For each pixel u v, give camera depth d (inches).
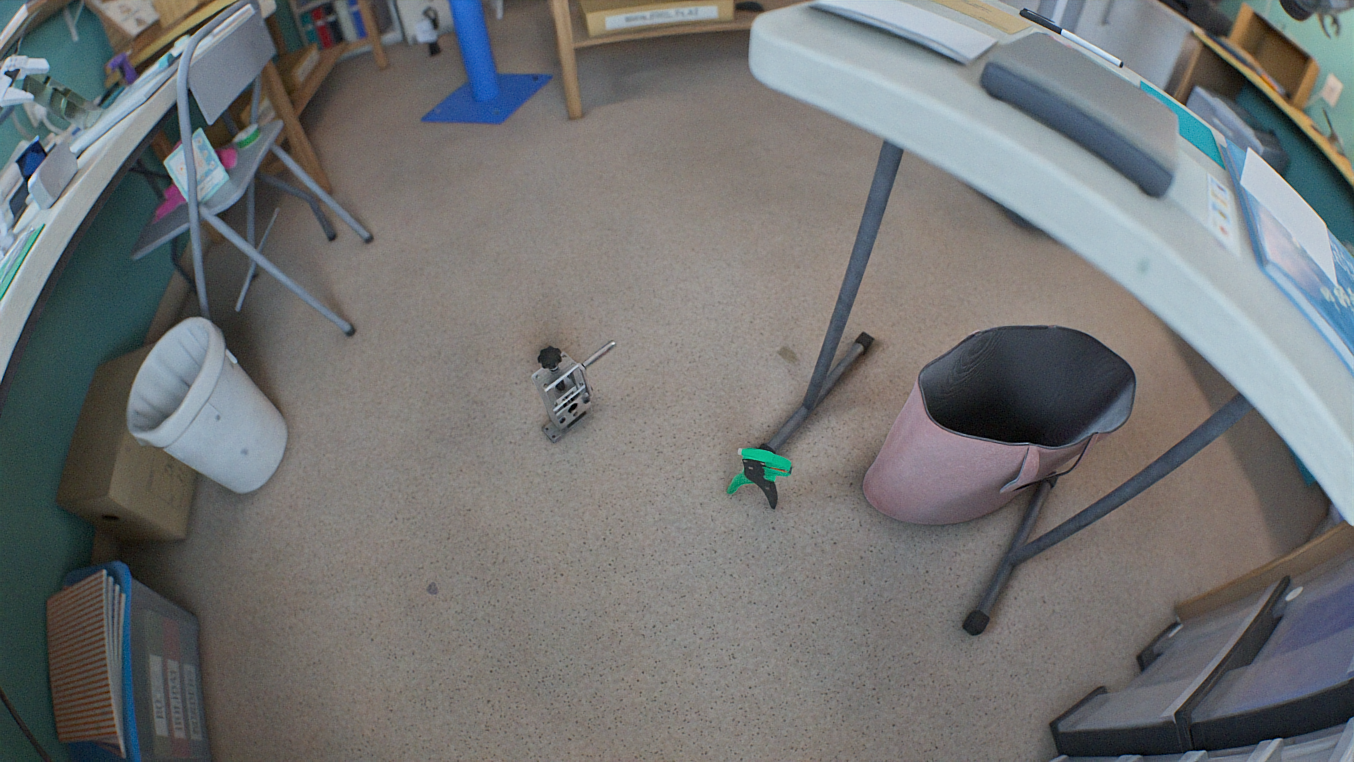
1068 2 33.97
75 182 12.53
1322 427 5.93
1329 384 6.12
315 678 26.69
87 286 29.32
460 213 52.14
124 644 17.42
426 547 32.68
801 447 36.97
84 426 25.54
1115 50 51.12
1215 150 12.21
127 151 15.90
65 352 25.76
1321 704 5.77
